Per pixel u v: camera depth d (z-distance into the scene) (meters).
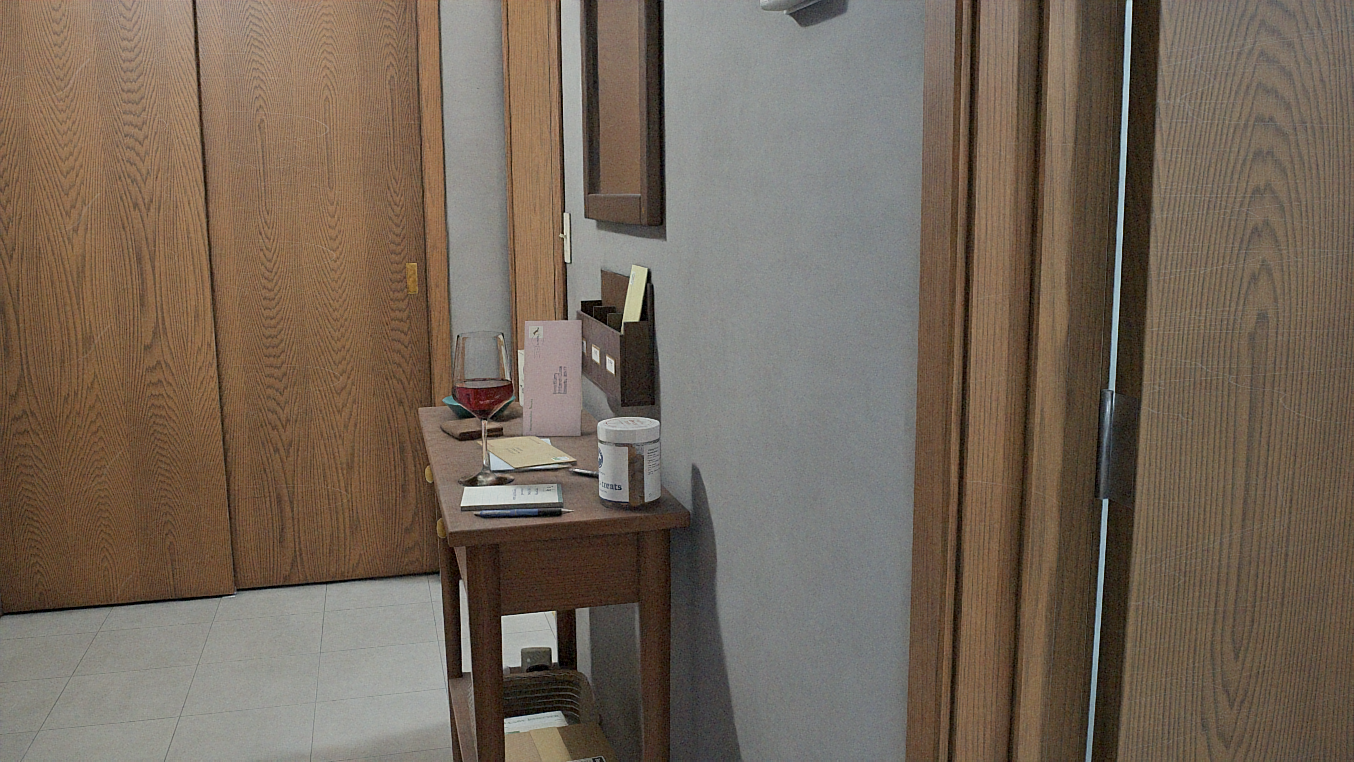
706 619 1.639
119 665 3.083
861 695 1.109
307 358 3.606
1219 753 0.951
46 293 3.335
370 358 3.657
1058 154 0.854
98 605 3.541
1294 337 0.902
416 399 3.716
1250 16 0.845
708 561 1.613
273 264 3.535
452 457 1.974
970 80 0.845
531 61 3.483
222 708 2.825
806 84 1.165
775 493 1.324
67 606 3.488
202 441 3.519
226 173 3.457
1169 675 0.922
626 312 1.946
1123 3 0.866
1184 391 0.882
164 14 3.300
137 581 3.532
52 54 3.238
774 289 1.291
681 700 1.806
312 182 3.527
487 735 1.631
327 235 3.563
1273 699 0.957
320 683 2.974
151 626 3.368
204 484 3.540
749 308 1.380
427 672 3.043
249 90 3.436
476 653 1.606
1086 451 0.915
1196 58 0.838
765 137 1.293
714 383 1.539
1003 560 0.910
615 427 1.627
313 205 3.538
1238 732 0.952
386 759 2.569
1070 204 0.863
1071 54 0.844
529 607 1.629
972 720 0.927
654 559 1.652
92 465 3.444
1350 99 0.881
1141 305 0.866
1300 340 0.904
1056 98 0.846
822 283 1.153
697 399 1.625
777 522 1.322
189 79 3.346
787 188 1.234
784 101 1.229
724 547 1.534
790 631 1.298
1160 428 0.881
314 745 2.635
